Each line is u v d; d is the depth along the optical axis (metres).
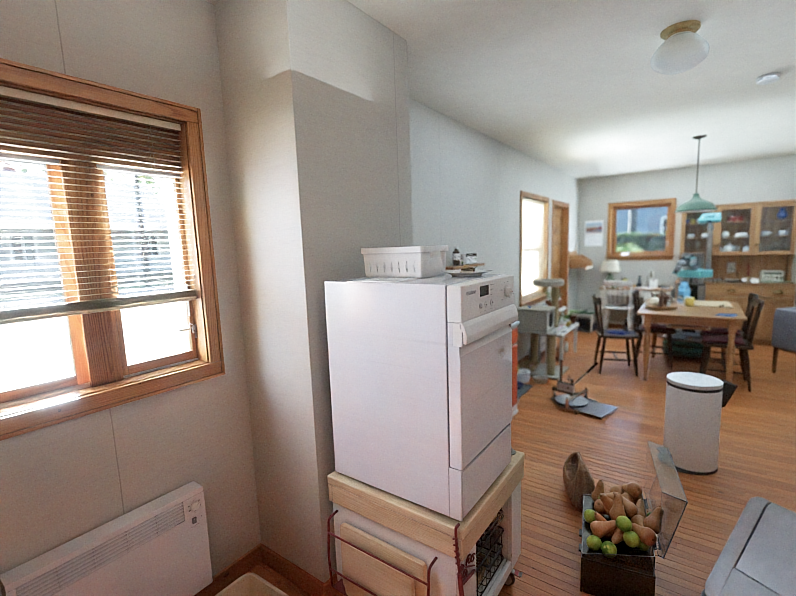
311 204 1.629
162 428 1.646
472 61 2.360
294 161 1.568
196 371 1.731
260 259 1.767
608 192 6.902
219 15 1.717
